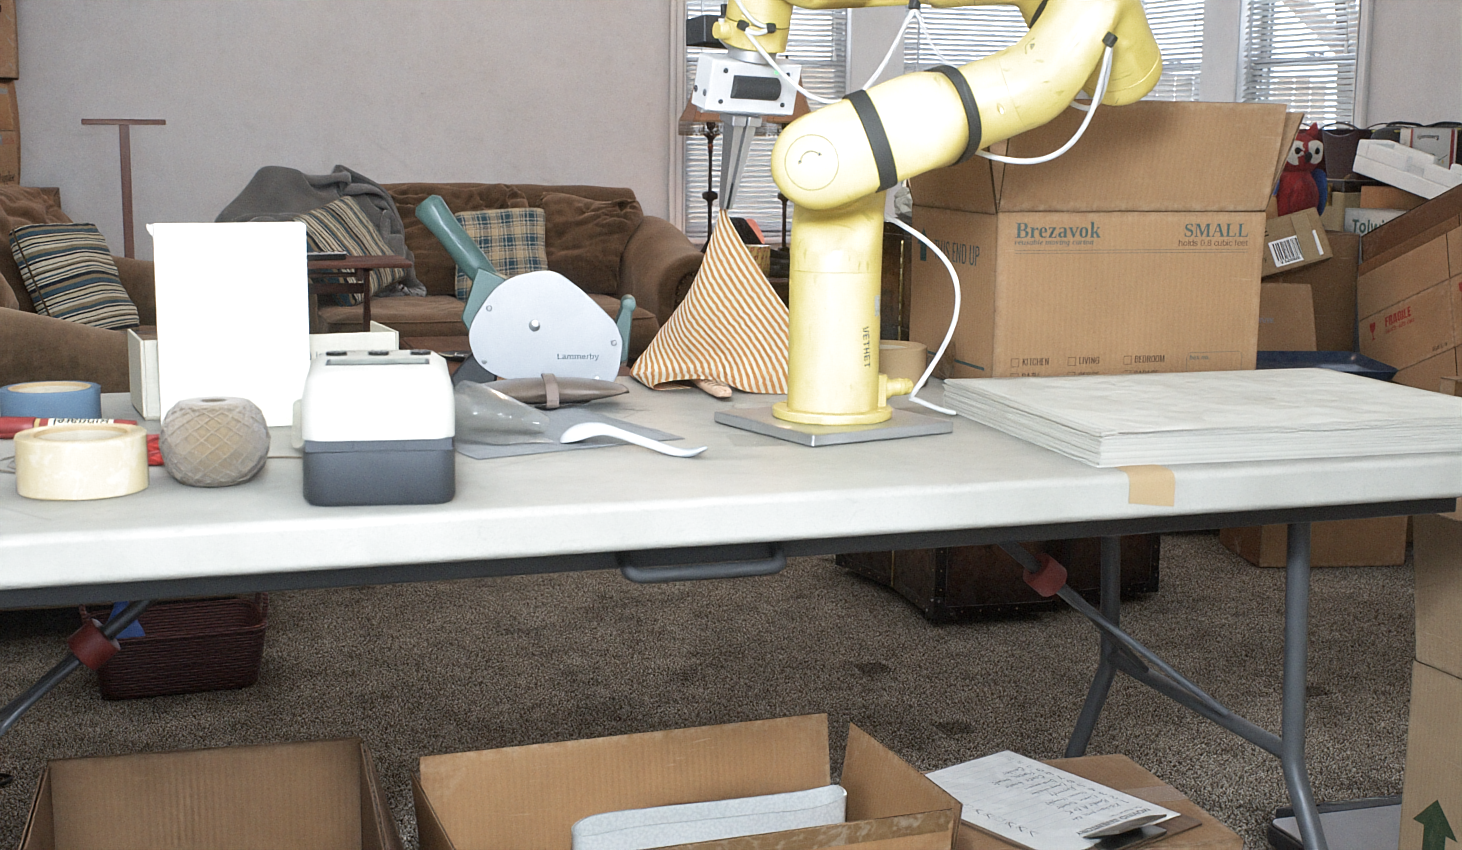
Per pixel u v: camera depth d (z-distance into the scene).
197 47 6.557
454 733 3.149
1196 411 1.814
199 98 6.589
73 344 3.471
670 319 2.250
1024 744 3.125
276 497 1.510
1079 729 2.439
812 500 1.561
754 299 2.166
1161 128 2.108
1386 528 4.424
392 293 6.423
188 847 2.011
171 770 1.992
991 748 3.106
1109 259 2.145
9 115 5.985
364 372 1.468
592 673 3.516
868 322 1.845
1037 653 3.671
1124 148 2.106
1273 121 2.146
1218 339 2.205
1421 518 2.180
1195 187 2.153
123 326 5.001
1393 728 3.220
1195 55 6.989
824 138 1.732
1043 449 1.783
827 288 1.827
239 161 6.670
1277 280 4.972
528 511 1.484
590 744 2.090
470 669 3.518
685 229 7.319
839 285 1.825
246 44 6.609
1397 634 3.838
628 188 7.023
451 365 5.047
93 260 4.951
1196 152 2.134
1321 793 2.902
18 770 2.934
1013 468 1.680
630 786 2.106
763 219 7.368
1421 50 5.706
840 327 1.832
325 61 6.707
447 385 1.485
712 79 2.046
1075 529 1.720
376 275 6.167
